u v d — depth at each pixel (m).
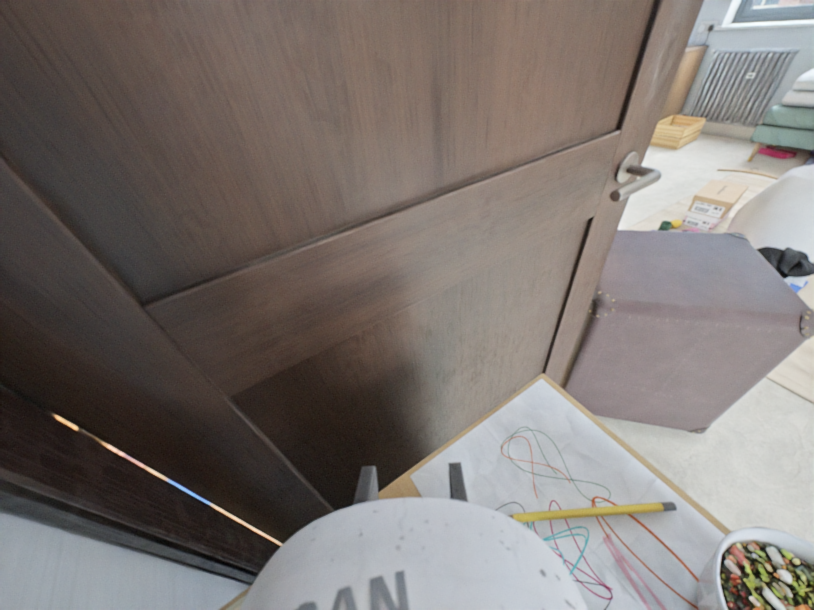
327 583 0.054
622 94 0.471
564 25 0.356
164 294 0.284
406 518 0.065
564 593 0.058
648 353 0.926
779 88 2.874
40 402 0.269
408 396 0.612
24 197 0.202
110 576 0.269
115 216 0.238
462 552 0.058
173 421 0.349
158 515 0.328
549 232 0.547
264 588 0.060
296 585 0.056
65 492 0.237
